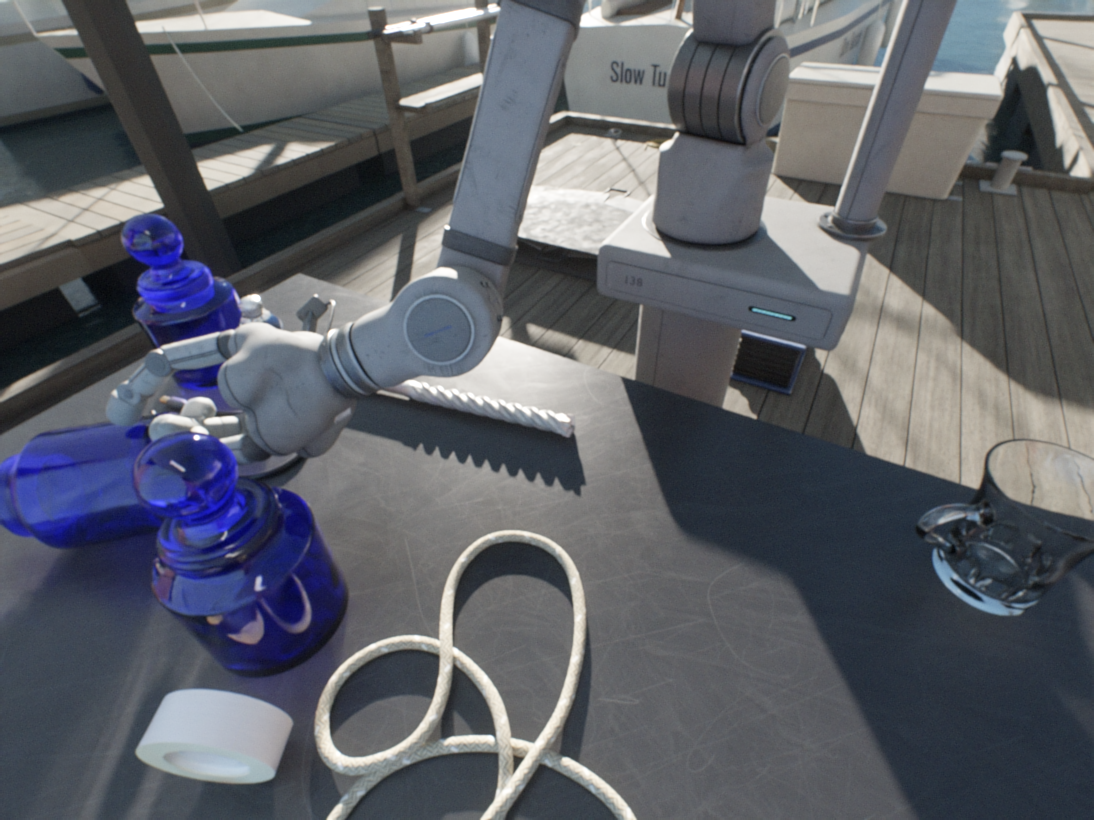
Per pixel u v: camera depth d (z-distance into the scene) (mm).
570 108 5862
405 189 3098
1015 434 1720
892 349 2068
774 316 683
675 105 671
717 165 686
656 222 767
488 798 362
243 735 331
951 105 2838
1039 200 3101
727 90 619
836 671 419
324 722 391
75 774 377
